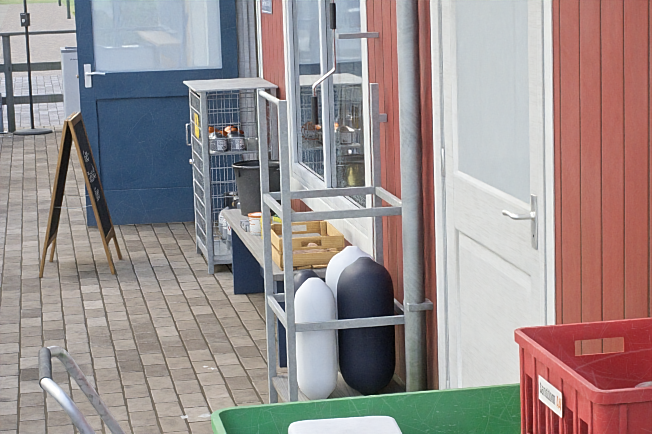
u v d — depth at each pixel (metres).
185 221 10.723
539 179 4.316
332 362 5.853
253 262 8.418
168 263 9.353
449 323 5.451
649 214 3.590
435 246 5.573
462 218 5.198
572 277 4.140
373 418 3.901
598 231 3.923
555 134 4.203
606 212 3.860
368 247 6.696
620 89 3.717
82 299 8.444
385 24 6.141
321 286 5.822
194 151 9.365
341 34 6.239
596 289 3.963
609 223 3.844
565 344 3.117
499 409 4.063
